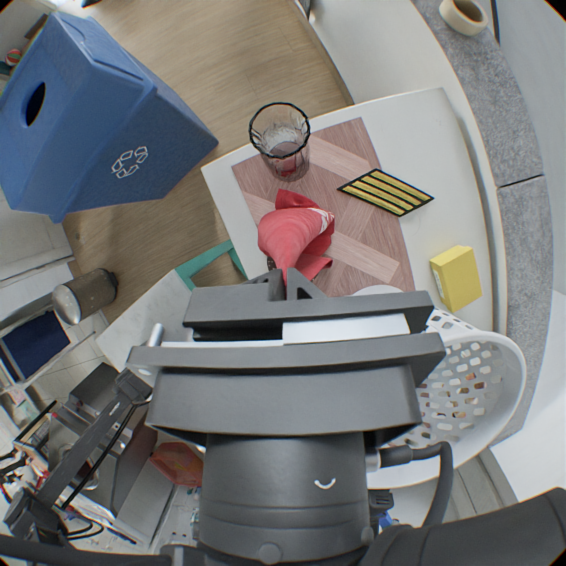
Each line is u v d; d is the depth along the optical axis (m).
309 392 0.063
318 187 0.435
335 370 0.066
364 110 0.379
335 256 0.474
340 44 0.664
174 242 1.264
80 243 1.319
